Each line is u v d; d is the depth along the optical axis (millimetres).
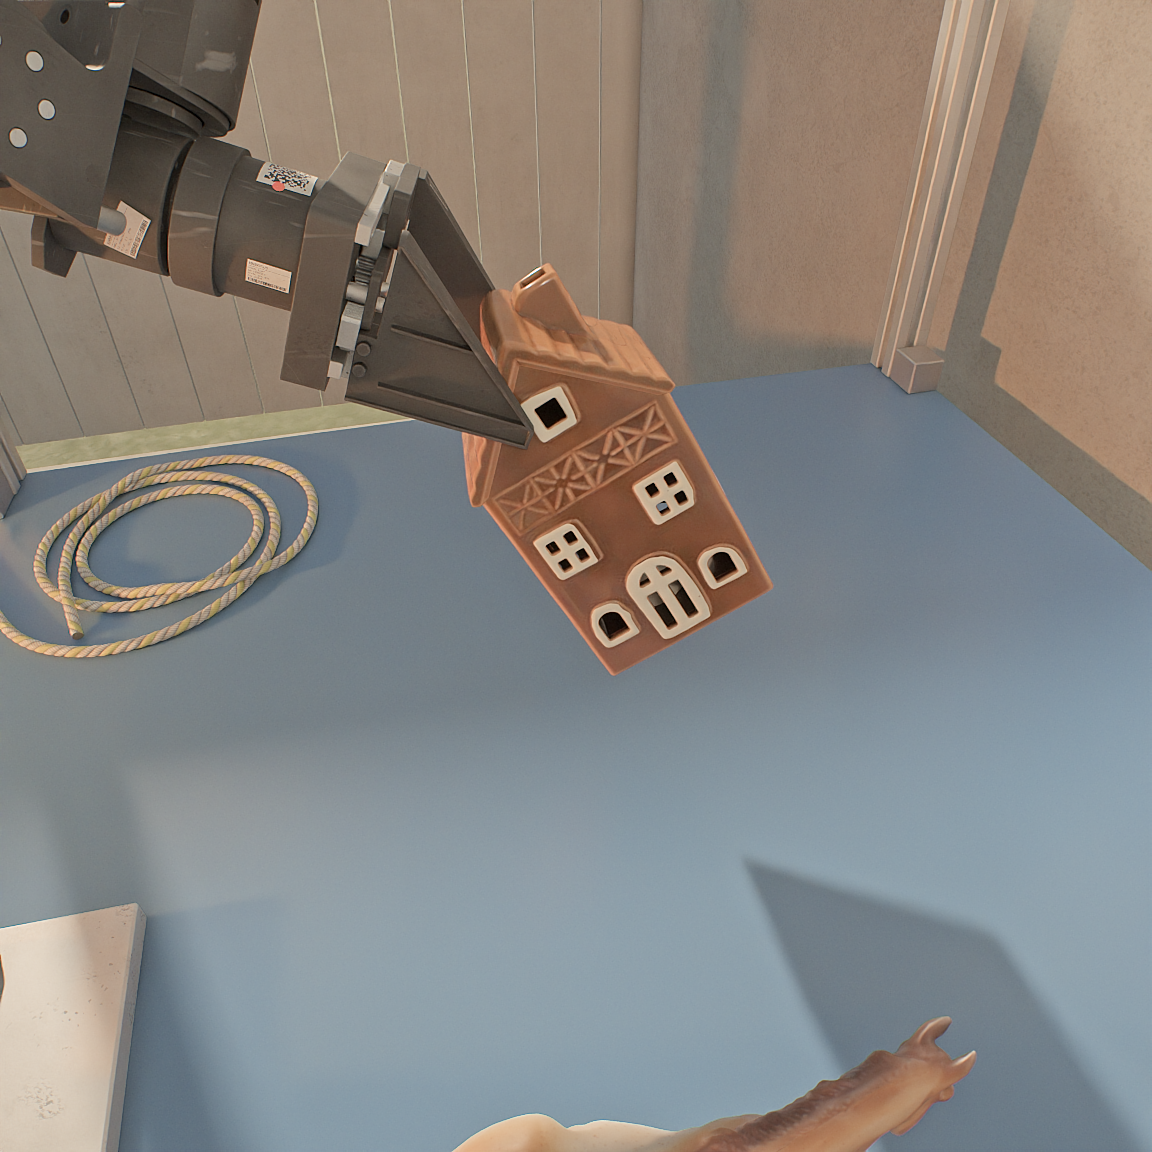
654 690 582
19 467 787
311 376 340
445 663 603
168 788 521
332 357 340
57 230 321
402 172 362
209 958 437
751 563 434
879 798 511
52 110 264
